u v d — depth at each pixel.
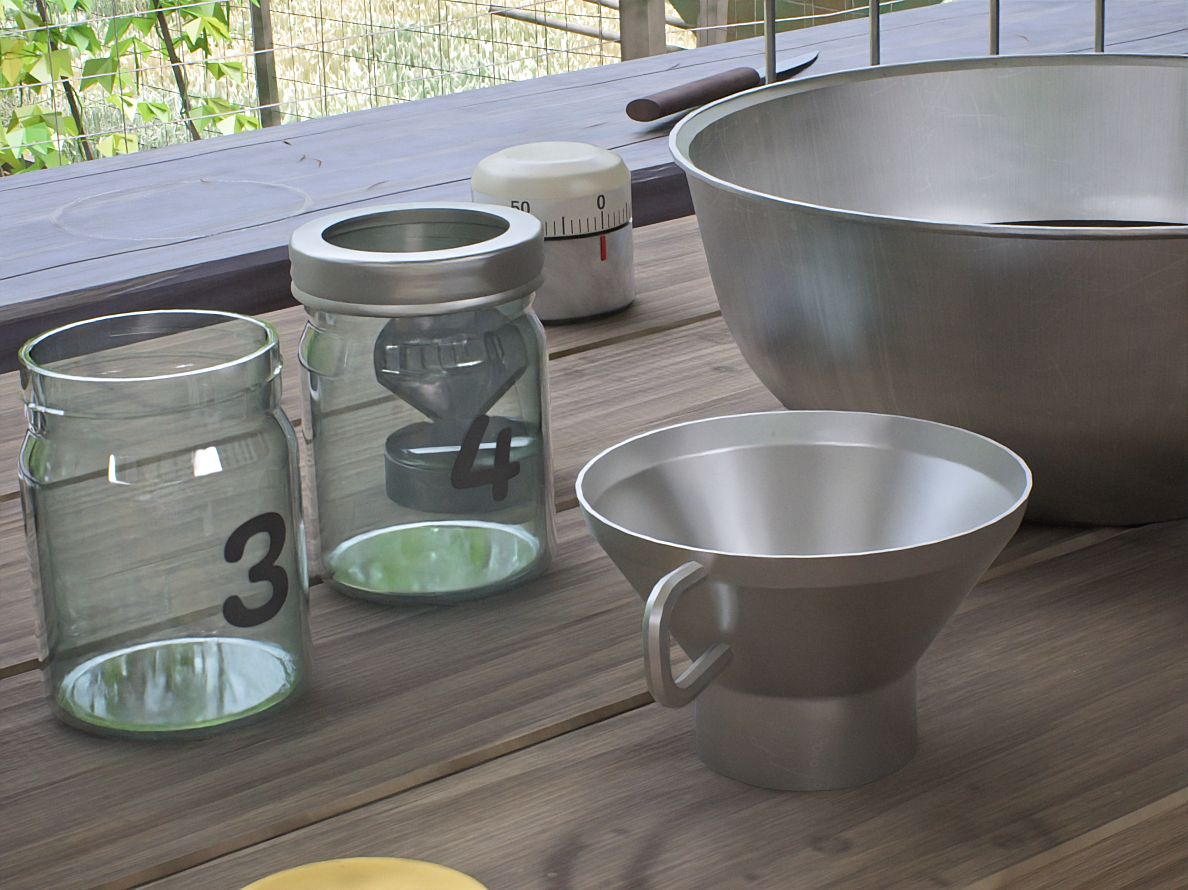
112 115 10.151
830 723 0.672
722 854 0.647
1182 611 0.778
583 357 1.040
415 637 0.782
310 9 12.446
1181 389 0.768
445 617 0.796
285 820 0.673
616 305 1.090
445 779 0.692
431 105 1.514
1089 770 0.682
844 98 0.965
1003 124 0.984
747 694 0.675
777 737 0.675
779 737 0.675
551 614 0.795
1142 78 0.977
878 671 0.667
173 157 1.412
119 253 1.225
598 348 1.051
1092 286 0.754
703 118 0.910
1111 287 0.753
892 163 0.976
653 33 5.885
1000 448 0.699
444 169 1.361
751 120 0.934
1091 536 0.840
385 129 1.458
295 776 0.697
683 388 0.998
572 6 12.473
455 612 0.799
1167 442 0.780
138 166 1.396
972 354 0.775
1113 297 0.755
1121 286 0.753
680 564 0.642
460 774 0.694
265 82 9.091
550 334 1.071
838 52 1.619
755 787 0.681
